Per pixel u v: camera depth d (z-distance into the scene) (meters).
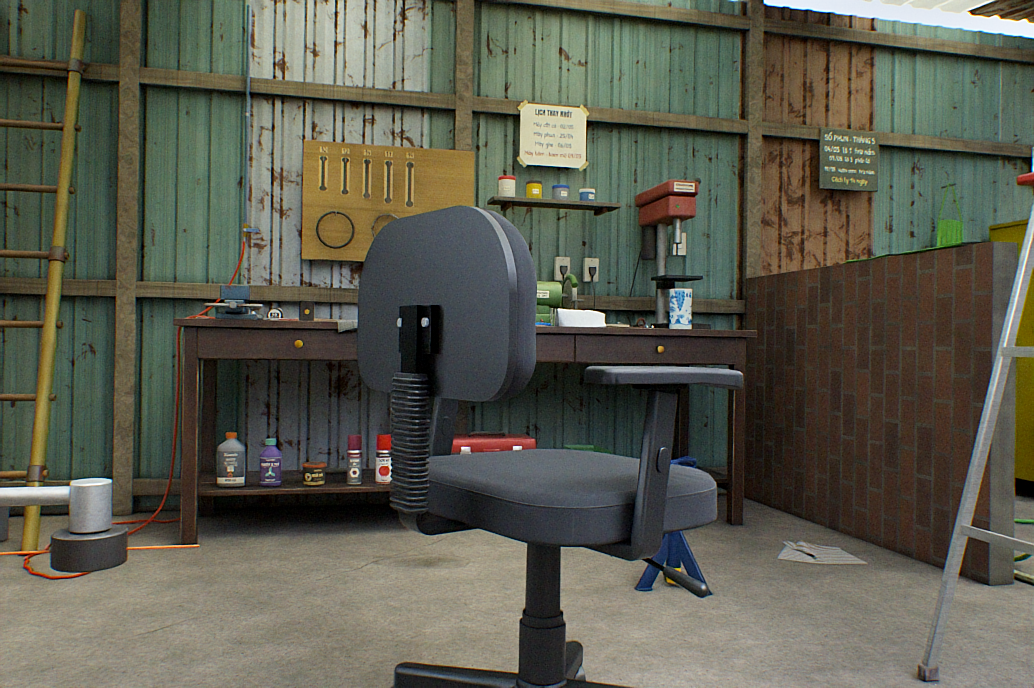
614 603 2.512
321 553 3.054
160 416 3.747
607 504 1.266
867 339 3.392
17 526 3.414
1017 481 4.852
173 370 3.756
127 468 3.664
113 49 3.692
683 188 3.802
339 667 1.983
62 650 2.064
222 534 3.329
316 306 3.910
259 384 3.848
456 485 1.416
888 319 3.269
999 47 4.750
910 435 3.139
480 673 1.594
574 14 4.206
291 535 3.331
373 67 3.964
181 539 3.114
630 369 1.205
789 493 3.927
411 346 1.343
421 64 4.026
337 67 3.920
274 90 3.813
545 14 4.171
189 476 3.120
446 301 1.311
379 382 1.481
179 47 3.759
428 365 1.351
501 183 3.957
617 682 1.920
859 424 3.433
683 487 1.381
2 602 2.431
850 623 2.362
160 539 3.230
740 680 1.943
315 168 3.833
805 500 3.799
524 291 1.198
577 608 2.459
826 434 3.652
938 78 4.703
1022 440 4.471
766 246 4.462
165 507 3.759
